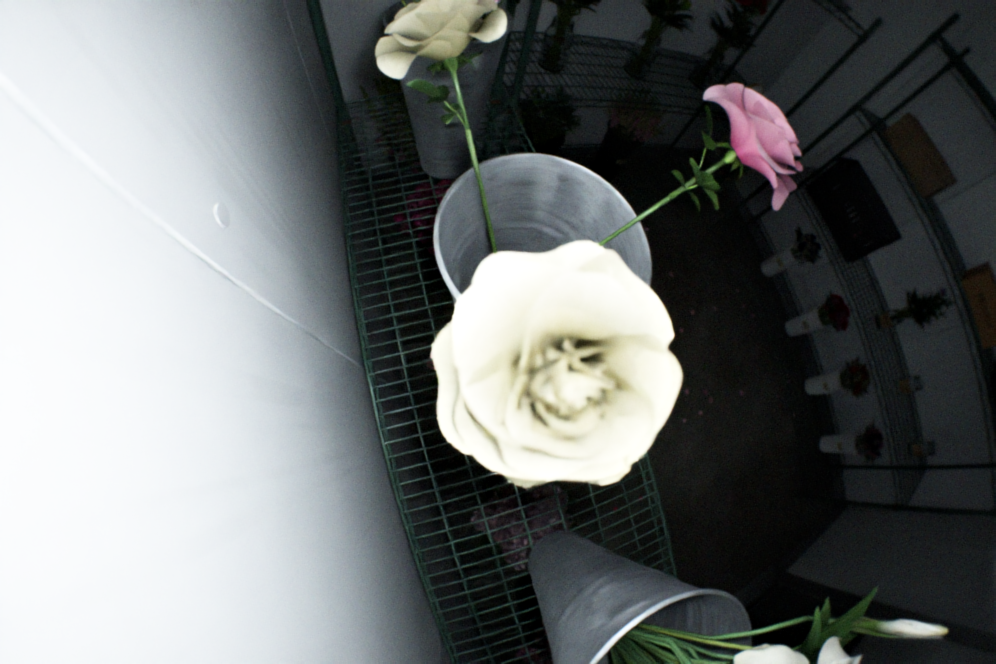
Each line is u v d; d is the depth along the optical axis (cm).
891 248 98.8
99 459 7.4
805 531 135.5
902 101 69.0
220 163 20.4
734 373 156.2
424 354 139.7
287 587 16.7
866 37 53.8
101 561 5.9
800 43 100.8
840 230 111.4
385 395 79.9
